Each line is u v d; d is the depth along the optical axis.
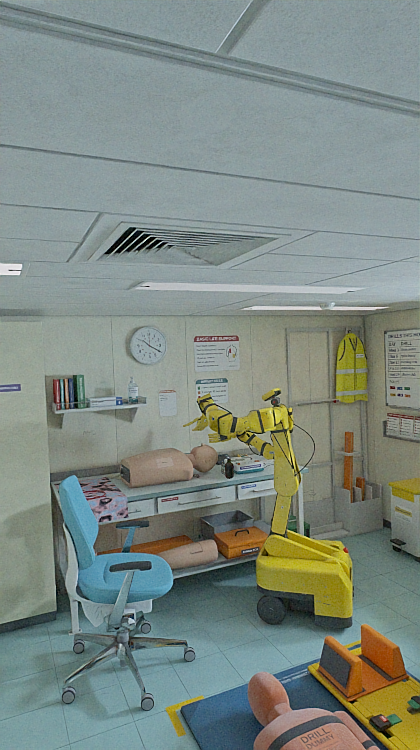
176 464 3.352
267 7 0.475
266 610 3.017
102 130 0.715
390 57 0.564
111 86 0.600
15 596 3.002
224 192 1.009
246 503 4.225
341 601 2.863
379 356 4.551
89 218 1.155
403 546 3.927
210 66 0.577
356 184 0.990
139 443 3.820
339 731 1.862
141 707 2.313
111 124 0.697
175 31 0.504
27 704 2.395
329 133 0.753
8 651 2.842
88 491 3.205
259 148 0.798
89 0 0.456
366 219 1.259
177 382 3.940
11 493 2.980
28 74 0.569
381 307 3.880
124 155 0.805
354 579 3.568
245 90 0.621
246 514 4.005
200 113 0.676
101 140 0.747
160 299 2.814
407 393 4.241
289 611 3.162
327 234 1.404
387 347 4.430
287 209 1.145
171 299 2.836
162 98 0.633
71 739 2.162
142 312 3.551
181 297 2.753
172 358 3.918
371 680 2.351
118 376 3.741
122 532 3.779
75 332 3.602
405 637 2.828
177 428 3.948
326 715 1.950
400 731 2.041
